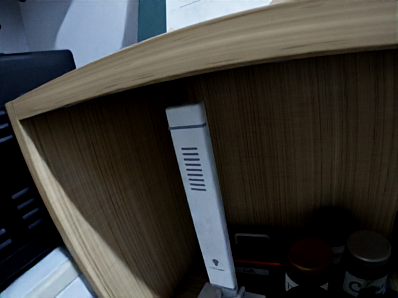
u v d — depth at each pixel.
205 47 0.077
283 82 0.325
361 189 0.328
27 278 0.246
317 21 0.059
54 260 0.280
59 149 0.196
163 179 0.348
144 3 0.337
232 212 0.454
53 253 0.295
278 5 0.062
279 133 0.357
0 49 0.562
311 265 0.257
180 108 0.204
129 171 0.283
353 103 0.292
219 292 0.306
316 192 0.364
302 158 0.355
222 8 0.276
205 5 0.287
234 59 0.075
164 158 0.353
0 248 0.219
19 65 0.252
